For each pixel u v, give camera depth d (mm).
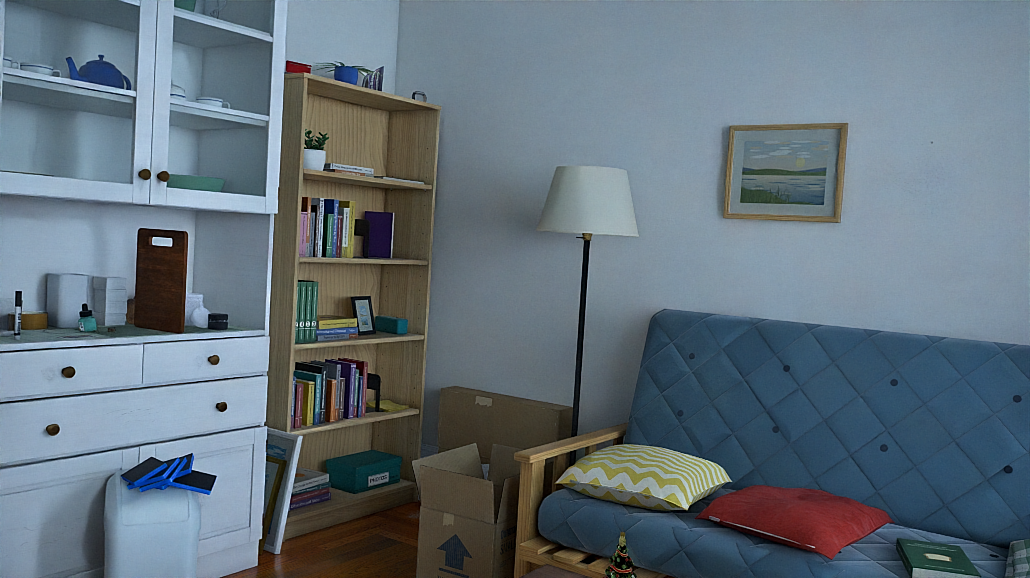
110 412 2738
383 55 4238
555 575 2096
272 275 3547
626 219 3274
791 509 2449
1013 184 2843
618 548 1940
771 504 2499
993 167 2874
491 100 3993
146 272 3003
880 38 3065
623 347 3629
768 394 3000
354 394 3854
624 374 3627
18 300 2586
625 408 3626
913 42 3006
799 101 3222
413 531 3759
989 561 2410
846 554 2396
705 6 3421
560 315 3797
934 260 2974
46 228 2980
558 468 2978
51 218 2990
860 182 3105
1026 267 2824
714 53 3402
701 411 3104
